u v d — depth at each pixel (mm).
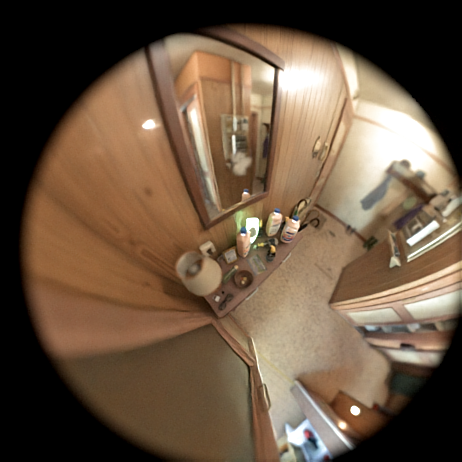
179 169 261
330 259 1638
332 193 1962
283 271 1551
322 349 900
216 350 389
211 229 566
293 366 833
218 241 683
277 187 737
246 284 669
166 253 436
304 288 1392
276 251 819
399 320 373
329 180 1829
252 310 1262
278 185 727
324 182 1842
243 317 1215
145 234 308
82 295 72
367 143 774
